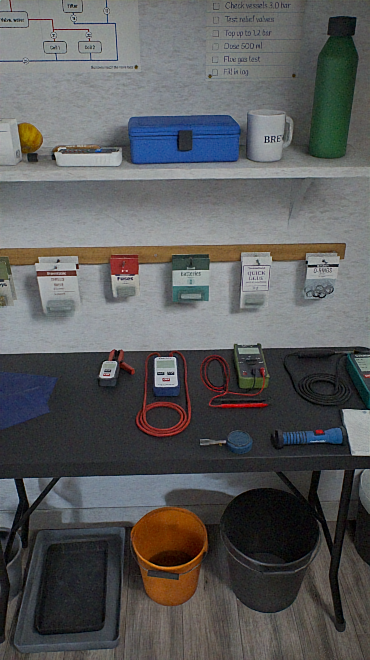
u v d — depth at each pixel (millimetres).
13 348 1601
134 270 1435
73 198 1389
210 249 1455
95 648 1592
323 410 1366
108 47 1221
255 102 1290
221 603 1723
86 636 1631
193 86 1269
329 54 1117
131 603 1725
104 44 1218
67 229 1429
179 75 1256
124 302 1539
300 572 1608
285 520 1795
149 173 1145
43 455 1233
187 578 1649
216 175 1151
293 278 1519
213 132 1151
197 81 1264
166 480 1881
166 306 1549
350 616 1685
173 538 1822
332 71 1125
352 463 1242
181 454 1234
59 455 1233
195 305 1551
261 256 1454
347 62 1115
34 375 1497
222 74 1256
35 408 1373
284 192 1399
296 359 1562
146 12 1192
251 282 1461
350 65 1120
